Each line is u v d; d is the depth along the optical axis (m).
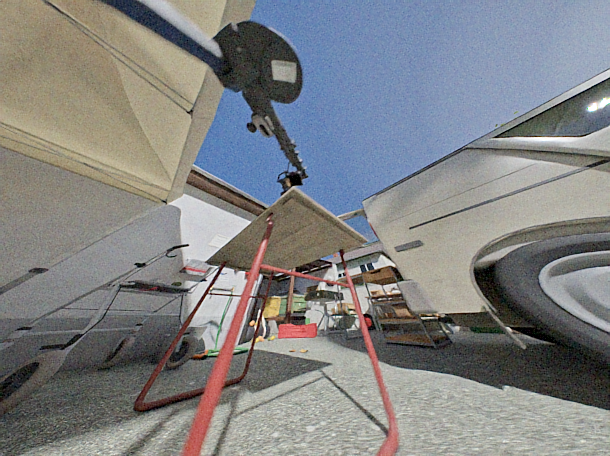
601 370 0.612
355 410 0.405
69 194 1.320
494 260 0.639
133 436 0.338
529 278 0.537
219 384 0.171
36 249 1.042
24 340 0.839
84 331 0.626
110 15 1.145
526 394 0.454
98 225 1.332
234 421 0.377
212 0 0.784
